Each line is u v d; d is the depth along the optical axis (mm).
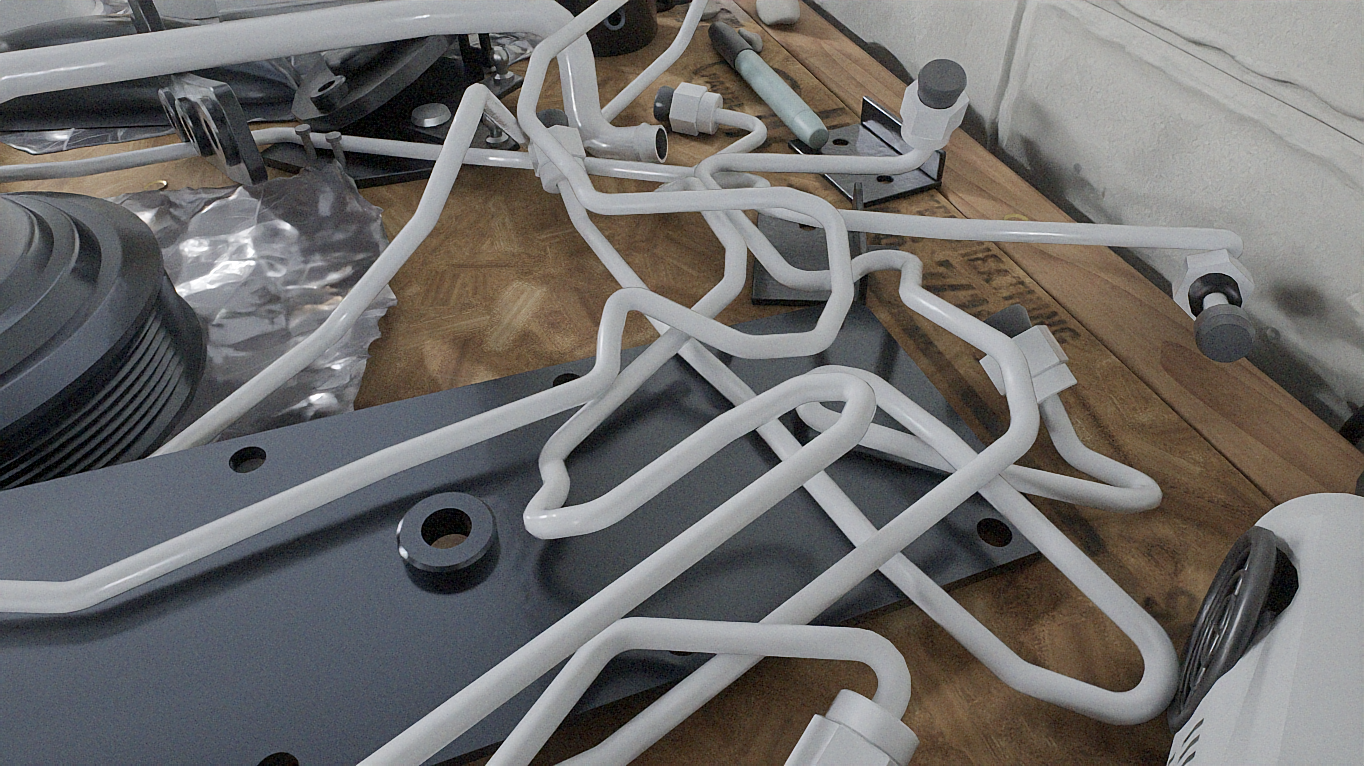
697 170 332
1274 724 147
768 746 200
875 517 233
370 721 188
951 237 288
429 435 227
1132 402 274
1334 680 149
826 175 376
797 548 225
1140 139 342
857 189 342
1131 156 348
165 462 234
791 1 492
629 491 201
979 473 218
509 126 315
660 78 461
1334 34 260
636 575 182
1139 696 191
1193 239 281
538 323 316
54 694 188
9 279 253
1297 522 179
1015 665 198
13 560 211
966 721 202
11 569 209
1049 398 255
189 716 186
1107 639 216
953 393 280
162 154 387
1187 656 199
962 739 199
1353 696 147
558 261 343
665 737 203
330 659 197
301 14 356
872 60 466
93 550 214
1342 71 261
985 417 272
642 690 196
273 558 215
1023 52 391
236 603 206
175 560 203
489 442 245
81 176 374
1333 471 251
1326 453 256
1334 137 270
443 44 417
